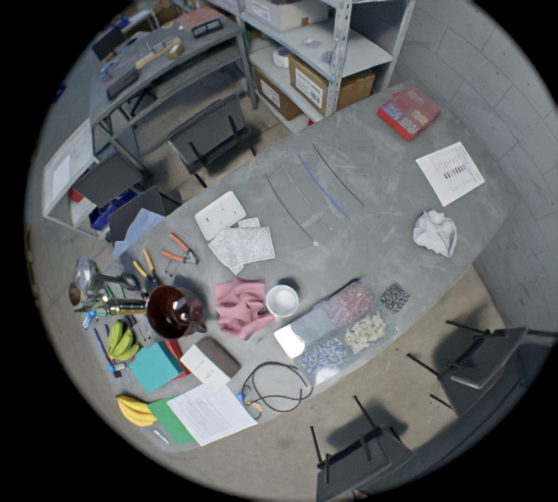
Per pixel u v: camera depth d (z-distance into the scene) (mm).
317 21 1068
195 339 714
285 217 828
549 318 923
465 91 909
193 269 780
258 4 968
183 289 664
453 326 1488
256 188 857
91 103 1061
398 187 859
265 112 1977
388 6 888
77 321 1449
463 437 1168
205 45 1138
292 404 656
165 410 618
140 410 596
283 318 739
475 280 1577
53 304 1468
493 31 531
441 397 1327
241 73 1970
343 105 1244
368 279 771
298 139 912
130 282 761
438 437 1205
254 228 791
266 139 1896
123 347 625
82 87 2376
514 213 1019
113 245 1184
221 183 864
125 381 644
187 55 1123
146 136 1950
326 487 590
